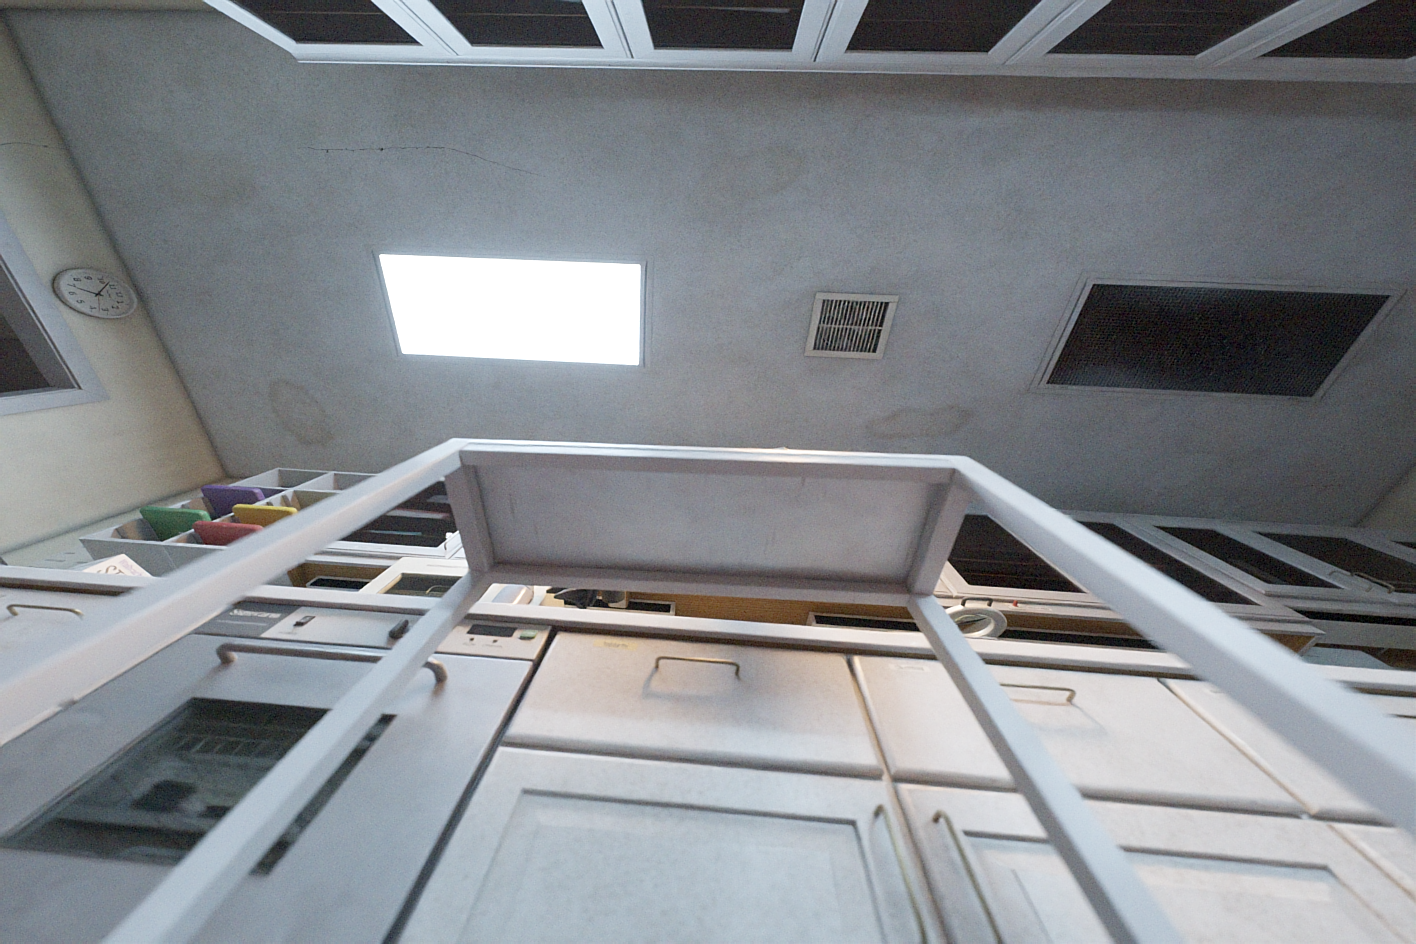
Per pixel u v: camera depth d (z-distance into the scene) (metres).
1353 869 0.508
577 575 0.761
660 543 0.751
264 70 1.739
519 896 0.455
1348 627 1.479
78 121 1.864
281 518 1.737
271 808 0.403
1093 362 2.041
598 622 0.832
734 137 1.736
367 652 0.703
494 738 0.628
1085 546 0.405
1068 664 0.798
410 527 1.866
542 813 0.533
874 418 2.238
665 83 1.673
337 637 0.785
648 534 0.743
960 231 1.832
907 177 1.758
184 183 1.948
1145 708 0.711
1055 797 0.422
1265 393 2.053
